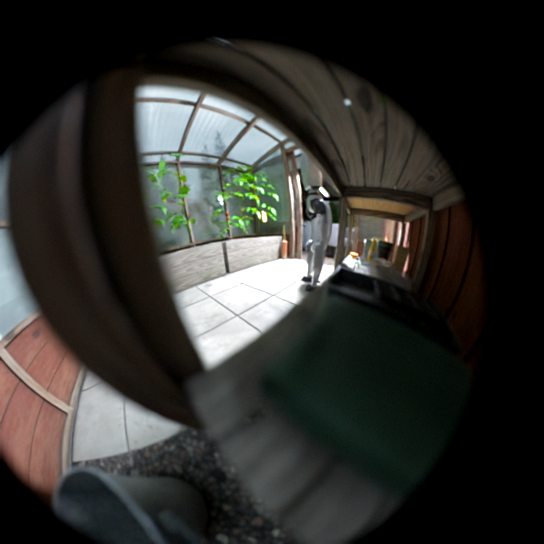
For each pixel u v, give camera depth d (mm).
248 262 1664
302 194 2717
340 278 313
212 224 15571
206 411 109
